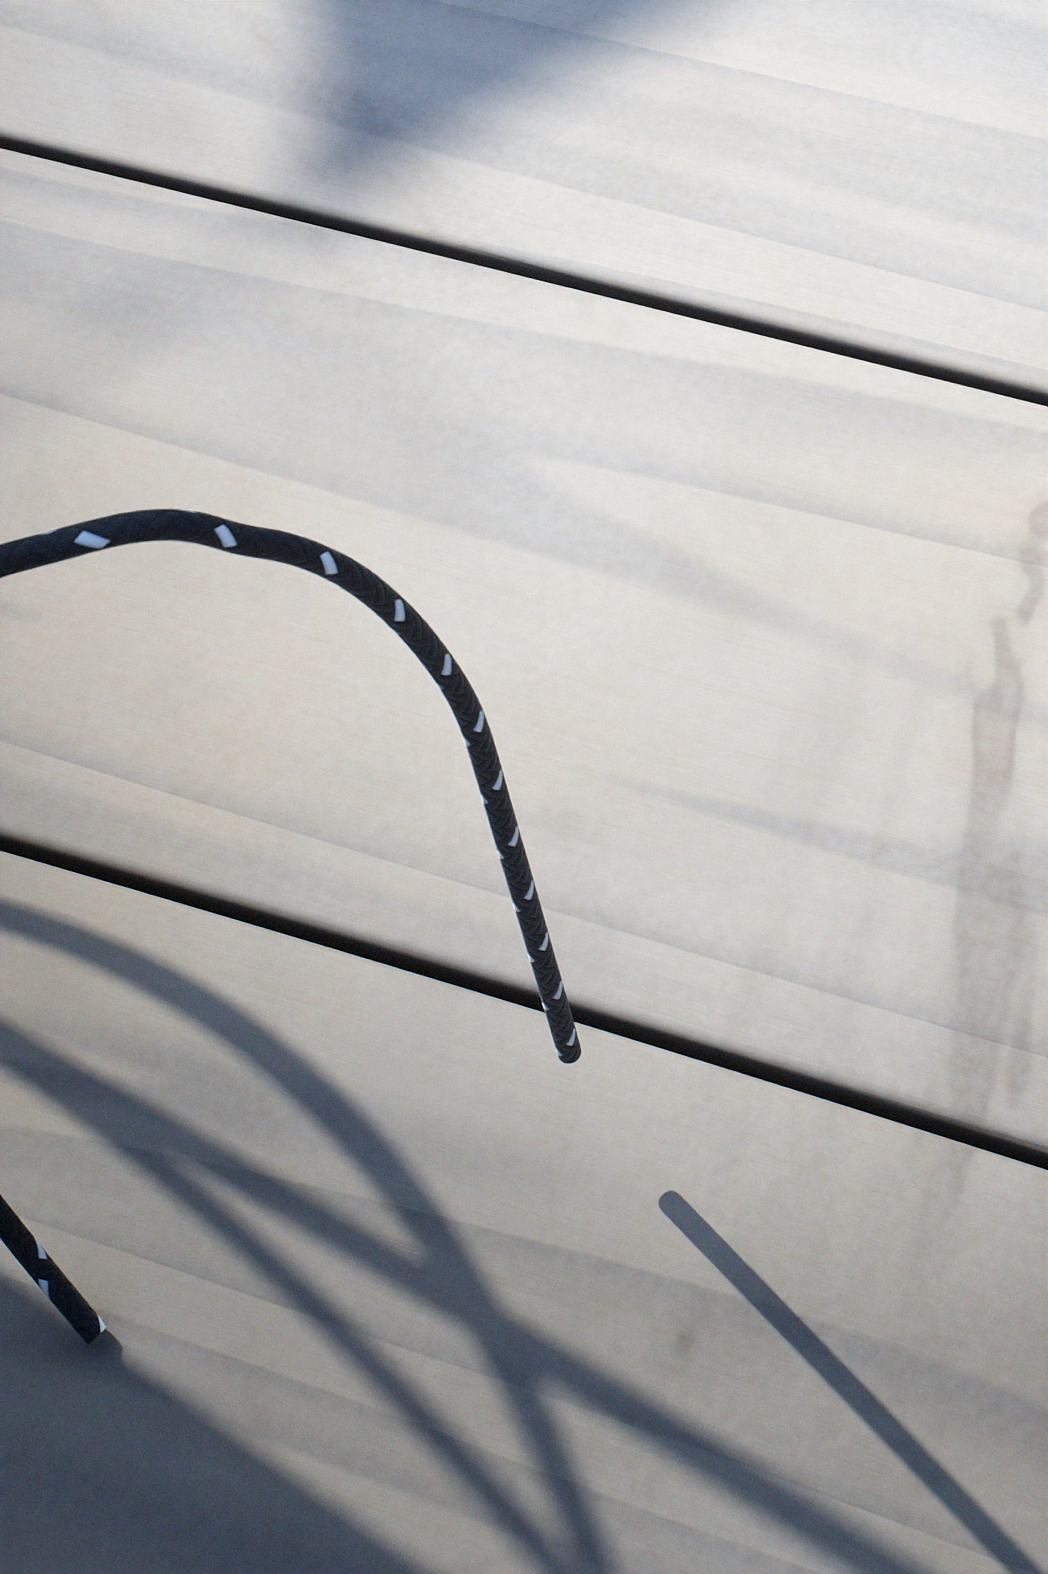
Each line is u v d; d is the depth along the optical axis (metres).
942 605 0.643
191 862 0.618
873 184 0.709
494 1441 0.549
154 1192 0.579
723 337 0.686
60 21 0.752
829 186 0.709
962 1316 0.557
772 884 0.608
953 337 0.682
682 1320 0.560
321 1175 0.579
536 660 0.641
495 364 0.685
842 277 0.694
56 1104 0.590
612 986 0.598
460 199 0.713
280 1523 0.544
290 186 0.718
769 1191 0.572
